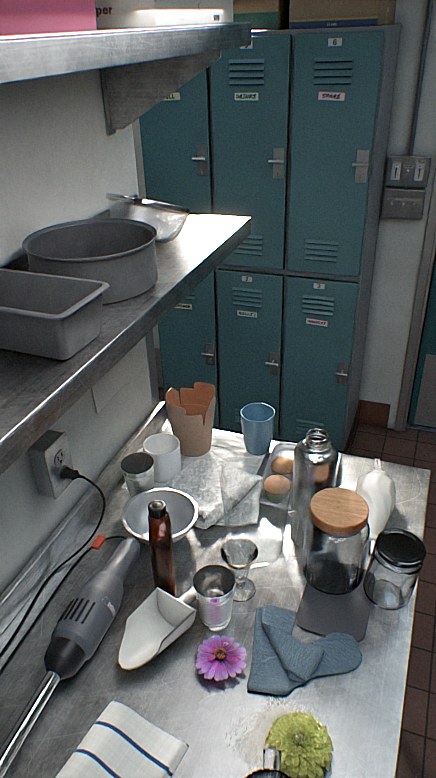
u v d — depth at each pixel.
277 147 2.212
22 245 0.918
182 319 2.751
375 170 2.218
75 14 0.708
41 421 0.674
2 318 0.743
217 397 2.911
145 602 1.073
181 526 1.306
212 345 2.763
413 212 2.517
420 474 1.434
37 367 0.743
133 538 1.214
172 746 0.911
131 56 0.725
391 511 1.293
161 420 1.633
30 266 0.925
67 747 0.921
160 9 0.798
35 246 0.974
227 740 0.921
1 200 0.941
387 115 2.285
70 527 1.267
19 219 0.988
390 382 3.002
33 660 1.050
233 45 1.022
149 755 0.899
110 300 0.901
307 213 2.297
